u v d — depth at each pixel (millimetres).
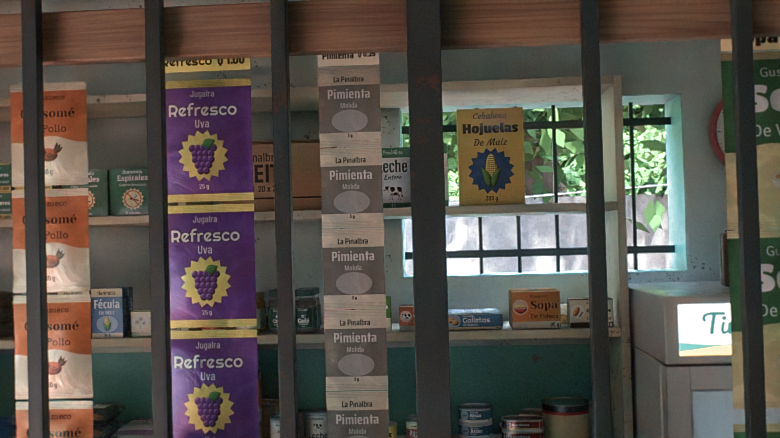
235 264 738
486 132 2351
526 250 2730
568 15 687
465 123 2356
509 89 2359
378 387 733
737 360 714
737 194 668
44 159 703
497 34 690
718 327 1970
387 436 732
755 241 657
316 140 2399
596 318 663
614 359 2408
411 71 669
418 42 669
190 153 742
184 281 740
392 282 2624
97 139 2693
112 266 2681
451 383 2609
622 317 2304
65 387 748
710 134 2552
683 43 2584
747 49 660
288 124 682
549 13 688
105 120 2692
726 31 679
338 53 709
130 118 2687
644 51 2591
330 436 735
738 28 661
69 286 750
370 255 734
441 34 693
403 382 2619
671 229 2738
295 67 2656
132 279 2675
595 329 663
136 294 2674
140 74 2688
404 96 2427
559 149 5443
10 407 2692
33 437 689
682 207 2604
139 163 2682
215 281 738
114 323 2403
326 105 739
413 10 670
